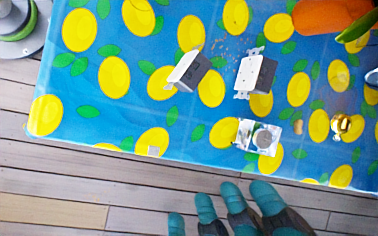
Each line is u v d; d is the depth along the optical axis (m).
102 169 1.045
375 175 0.380
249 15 0.313
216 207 1.176
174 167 1.118
